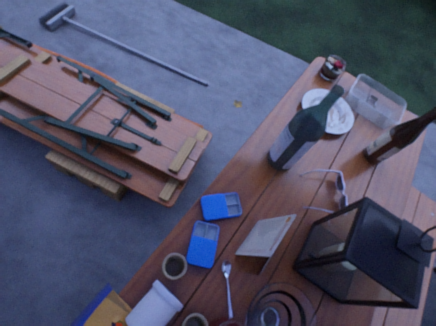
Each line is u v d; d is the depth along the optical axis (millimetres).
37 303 1083
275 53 2199
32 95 1283
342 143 834
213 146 1630
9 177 1301
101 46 1848
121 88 1445
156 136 1311
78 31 1875
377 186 772
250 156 734
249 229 632
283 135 633
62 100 1303
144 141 1284
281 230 506
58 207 1280
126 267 1214
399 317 893
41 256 1166
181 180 1232
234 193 656
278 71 2094
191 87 1828
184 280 550
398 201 761
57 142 1219
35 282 1116
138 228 1309
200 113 1734
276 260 609
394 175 806
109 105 1344
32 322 1050
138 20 2059
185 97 1774
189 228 605
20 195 1271
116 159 1280
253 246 549
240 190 677
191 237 587
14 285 1096
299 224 668
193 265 568
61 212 1271
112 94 1461
